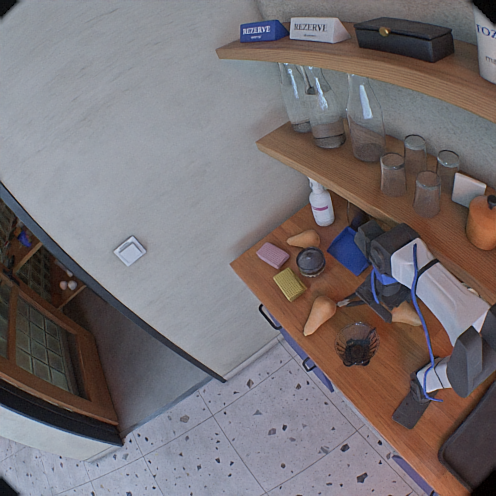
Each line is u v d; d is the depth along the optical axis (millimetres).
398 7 378
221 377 1697
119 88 673
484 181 491
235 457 1417
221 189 1027
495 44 171
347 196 635
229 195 1058
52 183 705
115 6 523
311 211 1135
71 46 530
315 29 426
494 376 528
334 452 1266
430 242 473
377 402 646
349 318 826
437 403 571
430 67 270
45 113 593
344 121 793
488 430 436
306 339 836
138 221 924
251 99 894
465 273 414
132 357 2097
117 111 706
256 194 1118
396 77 308
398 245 449
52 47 501
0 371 1030
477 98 219
